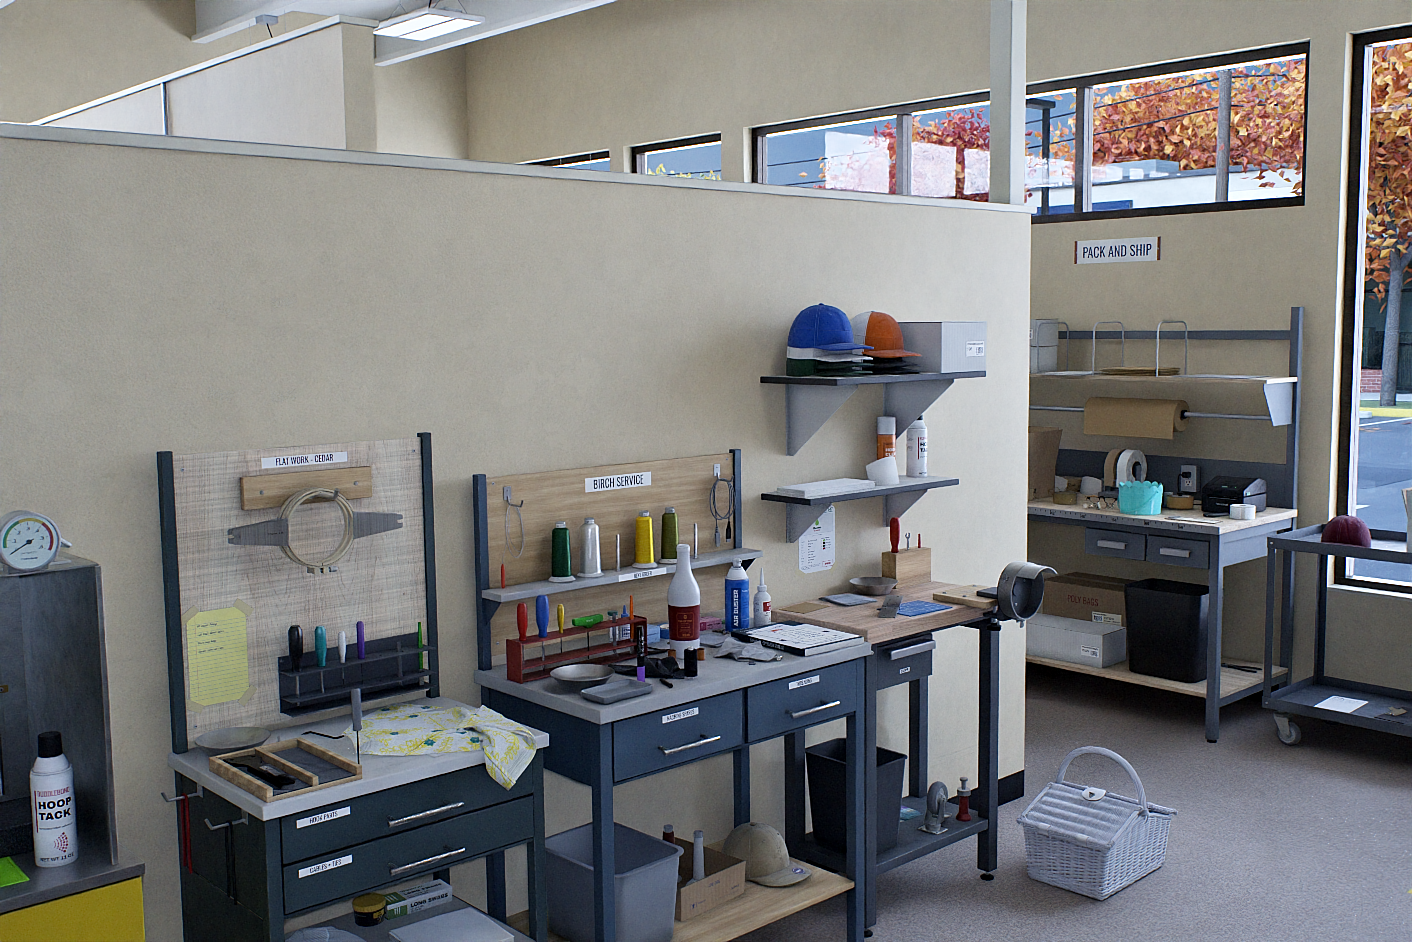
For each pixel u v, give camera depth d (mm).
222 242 2914
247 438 2980
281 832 2601
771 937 3937
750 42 8303
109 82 8791
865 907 3910
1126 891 4222
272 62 5055
